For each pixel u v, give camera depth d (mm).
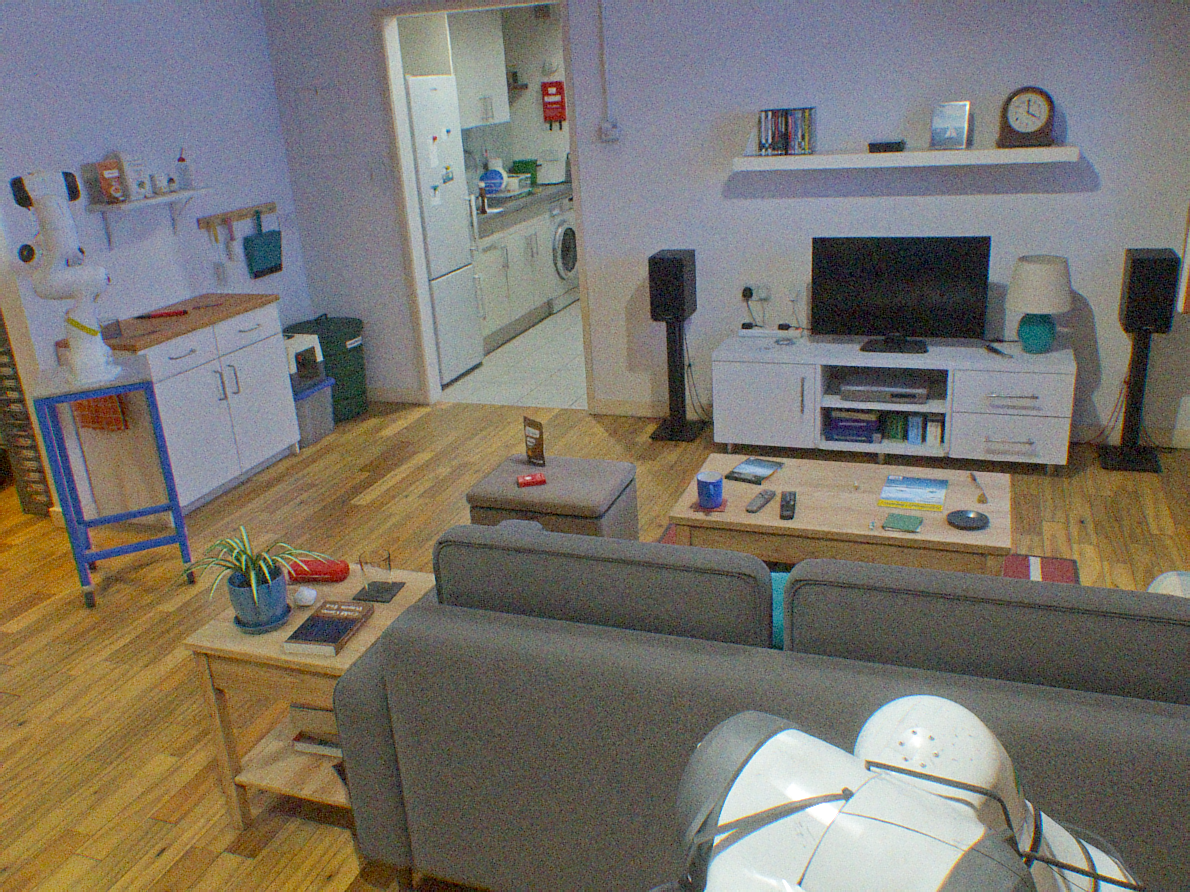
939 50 4337
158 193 4618
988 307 4623
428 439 5288
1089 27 4124
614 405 5431
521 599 2081
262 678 2383
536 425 3702
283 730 2715
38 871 2504
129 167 4467
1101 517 3948
